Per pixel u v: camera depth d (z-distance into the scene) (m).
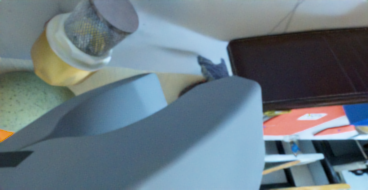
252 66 0.154
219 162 0.062
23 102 0.159
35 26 0.145
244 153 0.077
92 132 0.101
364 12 0.159
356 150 1.687
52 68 0.127
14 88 0.158
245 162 0.079
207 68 0.179
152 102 0.135
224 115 0.063
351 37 0.163
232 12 0.148
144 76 0.127
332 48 0.157
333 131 0.493
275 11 0.150
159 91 0.143
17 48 0.164
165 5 0.138
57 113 0.090
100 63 0.137
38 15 0.137
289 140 0.506
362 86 0.139
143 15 0.144
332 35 0.165
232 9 0.146
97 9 0.099
